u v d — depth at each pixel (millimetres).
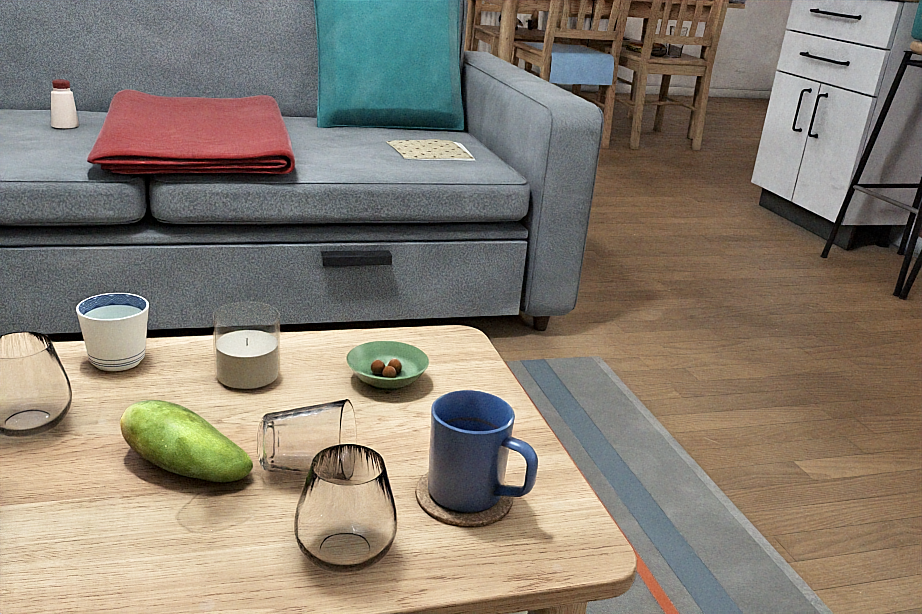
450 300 2104
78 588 710
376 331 1210
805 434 1894
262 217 1878
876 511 1646
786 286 2753
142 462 878
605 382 2029
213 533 788
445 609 731
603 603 1345
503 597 745
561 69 4176
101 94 2313
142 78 2331
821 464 1785
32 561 735
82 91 2302
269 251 1925
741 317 2482
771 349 2295
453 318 2303
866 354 2318
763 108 6062
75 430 921
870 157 3012
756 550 1498
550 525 841
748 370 2165
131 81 2325
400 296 2062
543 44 4156
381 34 2296
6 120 2081
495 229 2077
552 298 2169
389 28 2302
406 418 1001
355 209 1928
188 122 2041
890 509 1657
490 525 833
